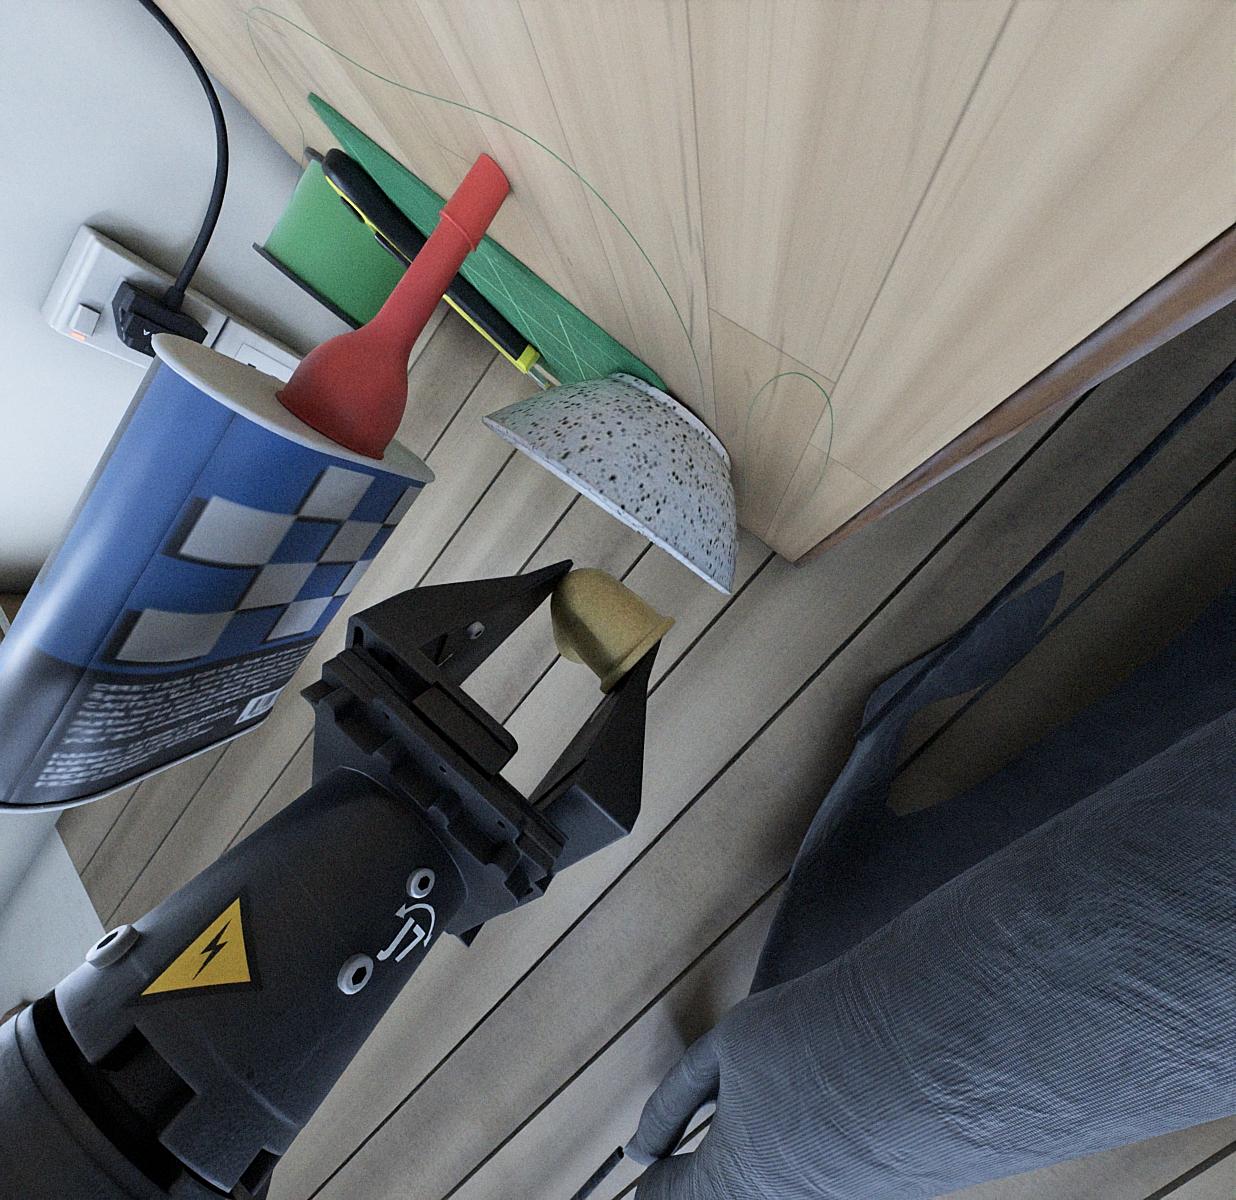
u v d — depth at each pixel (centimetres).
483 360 45.3
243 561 13.1
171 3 23.3
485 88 10.5
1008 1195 28.8
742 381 14.0
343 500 14.9
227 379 12.1
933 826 30.7
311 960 8.0
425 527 46.5
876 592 33.0
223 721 18.2
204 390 10.3
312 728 50.1
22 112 27.3
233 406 10.6
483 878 10.2
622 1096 37.0
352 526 16.3
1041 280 5.7
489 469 44.3
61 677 12.1
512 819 9.4
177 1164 6.4
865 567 33.3
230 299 40.5
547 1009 39.4
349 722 10.4
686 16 6.0
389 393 14.6
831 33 5.1
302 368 13.6
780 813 34.3
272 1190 48.3
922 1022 18.7
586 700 39.8
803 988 23.4
